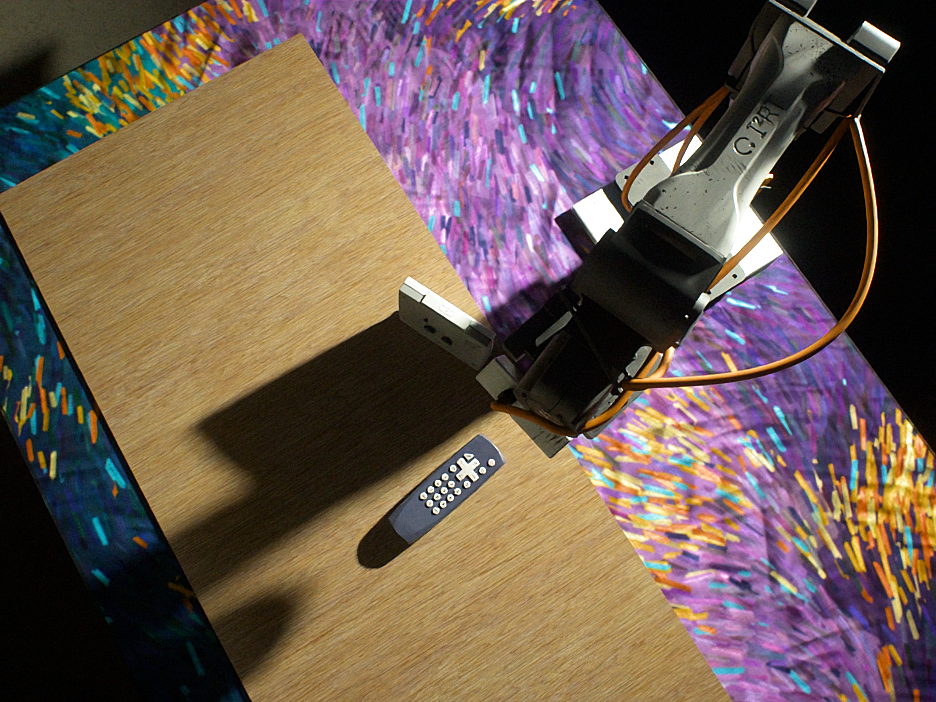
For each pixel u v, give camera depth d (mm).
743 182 494
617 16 1935
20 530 1160
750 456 926
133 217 988
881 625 882
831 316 966
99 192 995
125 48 1047
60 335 955
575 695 861
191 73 1038
